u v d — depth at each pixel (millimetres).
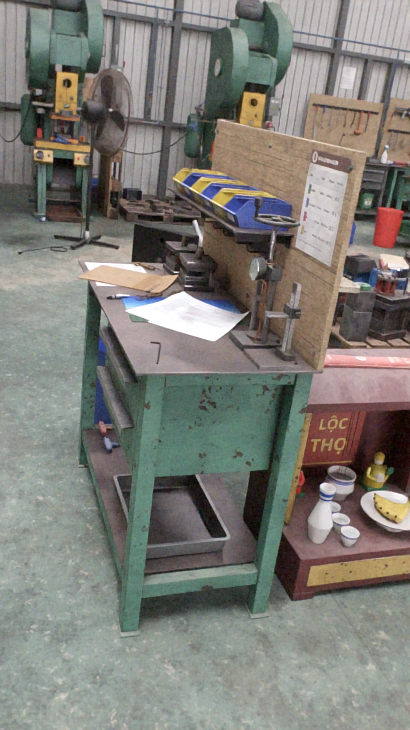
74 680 1755
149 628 1957
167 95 9047
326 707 1776
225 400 1774
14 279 5049
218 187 2094
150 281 2302
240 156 2212
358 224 9778
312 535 2149
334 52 9487
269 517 1922
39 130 7550
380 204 10020
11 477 2593
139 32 8703
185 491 2337
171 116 9151
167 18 8615
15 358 3668
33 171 8993
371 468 2491
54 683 1739
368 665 1930
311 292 1744
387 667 1932
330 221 1647
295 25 9271
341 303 4695
